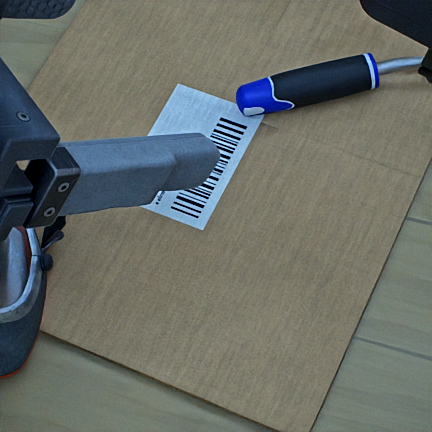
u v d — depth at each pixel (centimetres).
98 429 53.5
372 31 63.4
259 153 59.9
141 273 56.8
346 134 60.2
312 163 59.4
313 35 63.5
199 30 64.1
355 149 59.7
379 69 60.5
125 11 65.0
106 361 55.1
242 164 59.6
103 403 54.1
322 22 63.9
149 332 55.2
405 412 53.1
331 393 53.7
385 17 27.5
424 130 60.1
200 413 53.6
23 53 64.5
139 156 39.3
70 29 64.6
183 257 57.1
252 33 63.8
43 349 55.6
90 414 53.8
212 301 55.9
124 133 60.9
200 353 54.6
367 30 63.5
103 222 58.3
